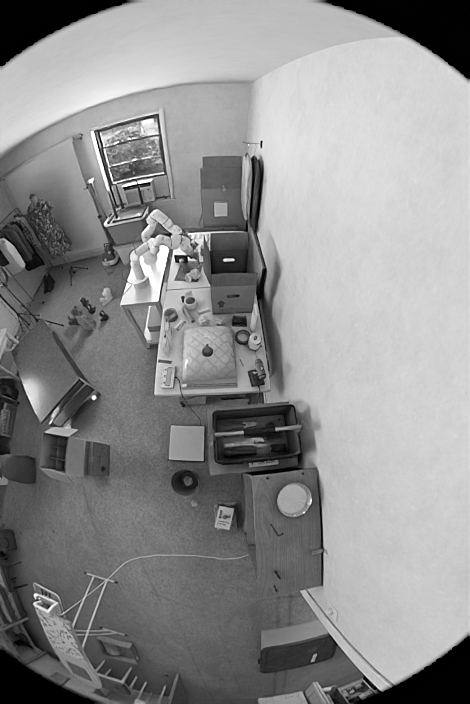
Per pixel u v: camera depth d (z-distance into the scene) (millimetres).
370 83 153
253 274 1245
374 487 454
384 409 459
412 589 171
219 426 1090
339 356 699
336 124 387
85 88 404
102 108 1116
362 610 277
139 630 882
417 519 268
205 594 1207
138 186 2162
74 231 2540
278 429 846
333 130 418
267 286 1745
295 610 1072
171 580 1268
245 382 1392
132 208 2415
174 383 1385
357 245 516
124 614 980
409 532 275
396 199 313
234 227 2384
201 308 1665
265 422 1099
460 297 222
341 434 676
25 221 1921
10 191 1501
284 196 1048
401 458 373
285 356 1363
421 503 274
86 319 2348
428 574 158
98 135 1497
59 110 600
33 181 1569
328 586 527
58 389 1646
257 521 745
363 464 526
